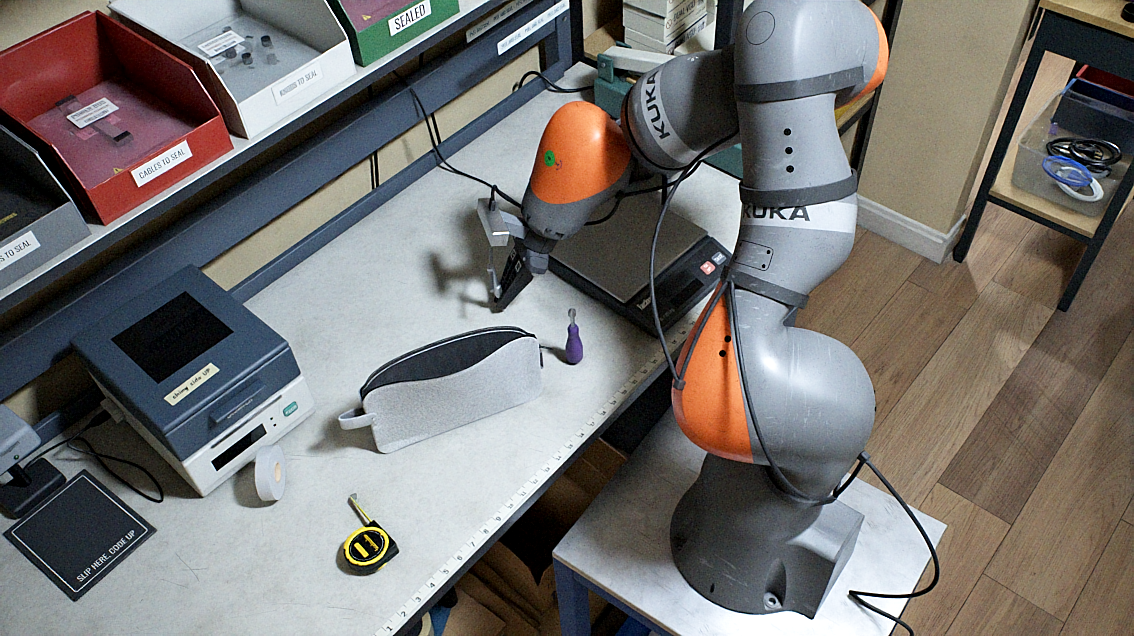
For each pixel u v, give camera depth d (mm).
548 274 1635
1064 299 2686
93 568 1290
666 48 1977
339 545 1309
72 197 1081
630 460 1547
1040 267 2832
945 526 1459
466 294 1609
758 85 1069
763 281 1105
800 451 1118
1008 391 2539
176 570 1290
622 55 1820
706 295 1584
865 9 1113
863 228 2955
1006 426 2467
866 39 1094
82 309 1388
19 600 1267
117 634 1233
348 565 1290
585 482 2157
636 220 1654
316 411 1457
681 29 2004
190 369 1295
